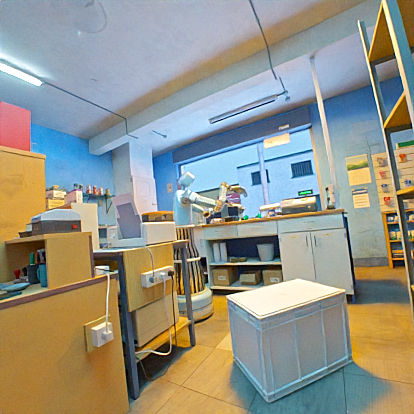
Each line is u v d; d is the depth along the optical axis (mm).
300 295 1179
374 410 820
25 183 1129
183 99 2833
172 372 1225
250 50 2285
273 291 1308
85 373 826
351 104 3225
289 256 2178
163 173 5178
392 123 930
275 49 2212
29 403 656
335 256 1964
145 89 2761
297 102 3456
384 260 2983
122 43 2018
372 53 965
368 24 1784
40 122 3179
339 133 3311
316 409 867
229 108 3469
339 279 1941
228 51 2273
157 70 2446
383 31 841
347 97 3253
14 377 636
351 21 1851
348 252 1910
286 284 1419
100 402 857
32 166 1169
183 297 1935
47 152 3318
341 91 3220
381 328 1418
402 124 950
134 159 4226
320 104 2070
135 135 3484
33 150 3142
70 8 1620
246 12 1835
